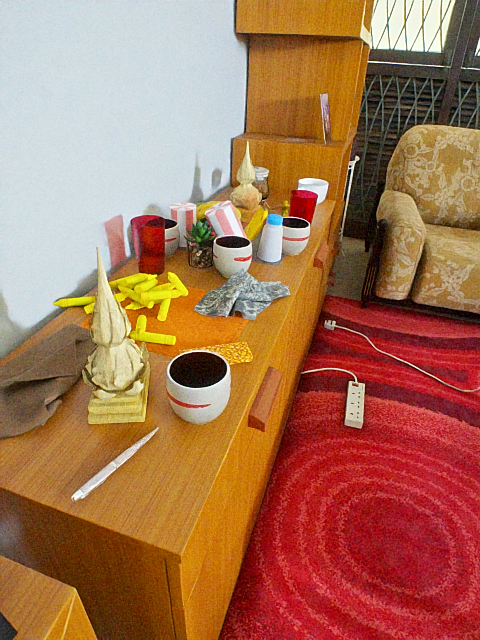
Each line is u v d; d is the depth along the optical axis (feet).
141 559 1.572
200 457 1.745
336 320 6.829
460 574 3.454
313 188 4.616
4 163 2.119
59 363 2.181
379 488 4.165
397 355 6.077
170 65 3.510
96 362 1.812
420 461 4.464
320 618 3.151
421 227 6.197
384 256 6.616
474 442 4.710
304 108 5.352
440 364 5.929
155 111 3.436
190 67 3.865
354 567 3.492
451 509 3.980
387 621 3.141
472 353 6.182
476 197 7.487
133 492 1.592
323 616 3.164
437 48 7.717
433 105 8.200
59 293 2.747
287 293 2.916
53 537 1.738
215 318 2.659
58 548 1.785
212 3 4.020
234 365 2.271
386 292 6.695
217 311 2.666
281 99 5.381
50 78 2.290
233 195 4.151
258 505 3.646
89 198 2.848
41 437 1.798
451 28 7.434
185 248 3.583
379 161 9.038
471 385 5.559
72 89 2.472
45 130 2.339
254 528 3.766
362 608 3.218
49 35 2.214
